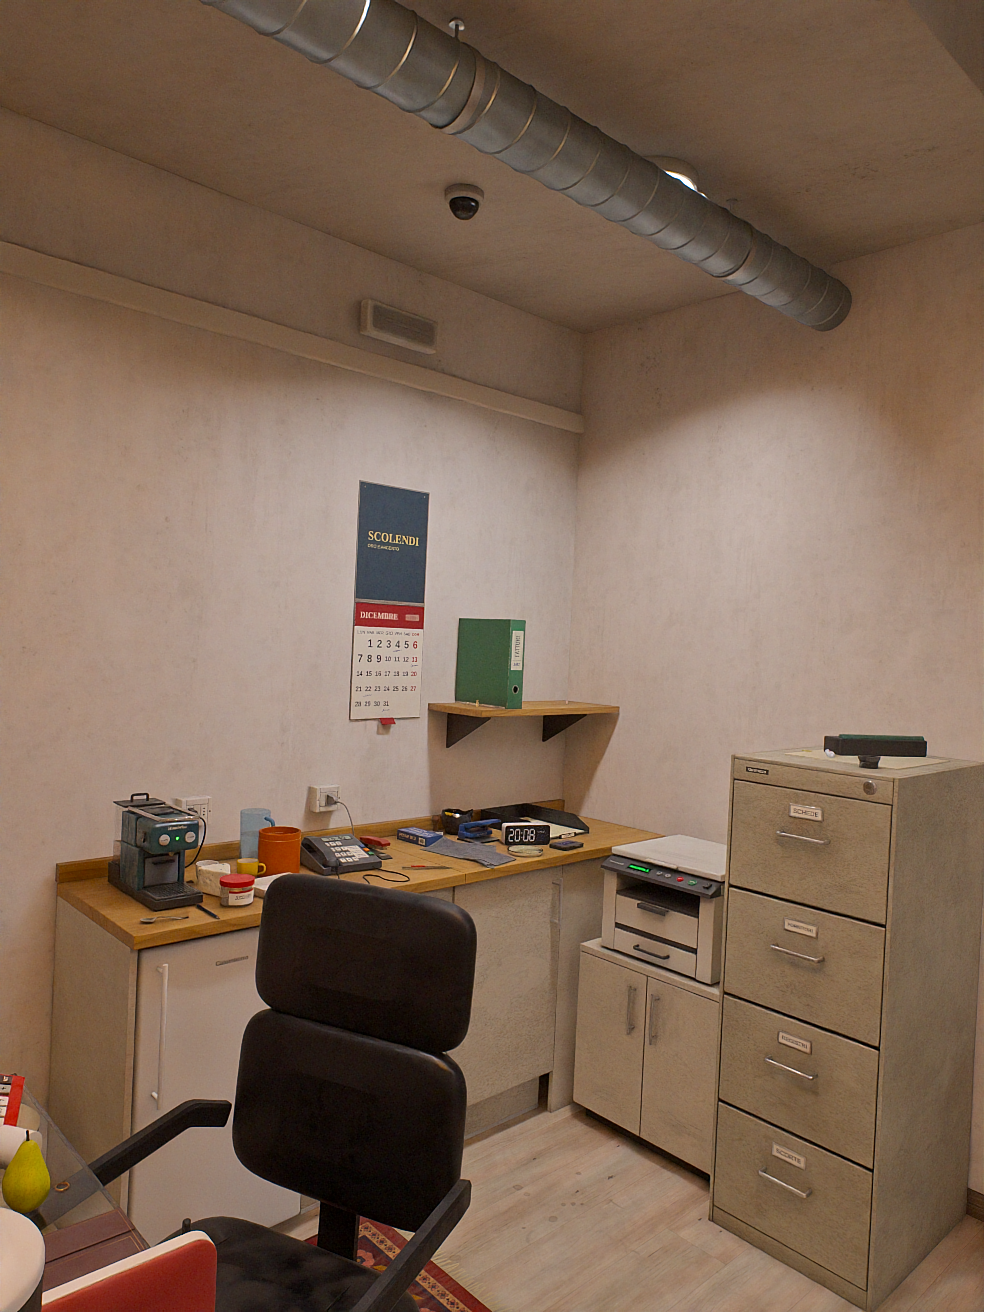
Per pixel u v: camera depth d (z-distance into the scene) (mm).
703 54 1999
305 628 3000
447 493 3387
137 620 2622
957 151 2335
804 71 2041
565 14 1891
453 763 3462
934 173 2446
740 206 2677
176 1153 2212
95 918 2270
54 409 2447
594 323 3716
